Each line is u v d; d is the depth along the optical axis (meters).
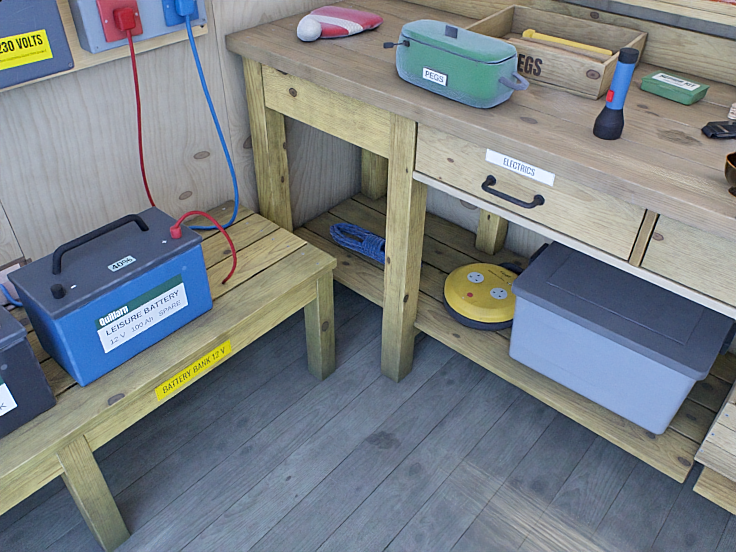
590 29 1.462
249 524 1.483
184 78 1.516
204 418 1.724
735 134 1.141
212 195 1.749
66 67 1.173
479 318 1.679
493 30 1.499
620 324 1.380
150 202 1.539
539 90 1.313
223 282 1.497
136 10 1.271
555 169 1.102
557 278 1.498
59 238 1.443
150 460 1.615
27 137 1.289
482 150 1.233
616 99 1.098
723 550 1.458
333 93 1.436
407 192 1.423
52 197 1.387
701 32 1.355
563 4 1.514
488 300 1.704
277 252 1.609
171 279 1.295
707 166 1.069
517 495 1.559
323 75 1.380
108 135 1.426
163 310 1.315
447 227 2.104
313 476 1.589
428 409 1.765
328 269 1.588
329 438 1.681
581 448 1.673
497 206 1.276
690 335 1.357
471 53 1.179
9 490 1.124
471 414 1.755
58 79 1.286
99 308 1.186
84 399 1.221
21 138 1.280
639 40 1.363
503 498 1.551
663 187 1.007
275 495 1.544
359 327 2.022
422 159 1.352
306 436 1.684
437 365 1.898
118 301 1.214
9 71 1.100
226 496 1.539
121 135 1.452
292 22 1.636
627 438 1.442
